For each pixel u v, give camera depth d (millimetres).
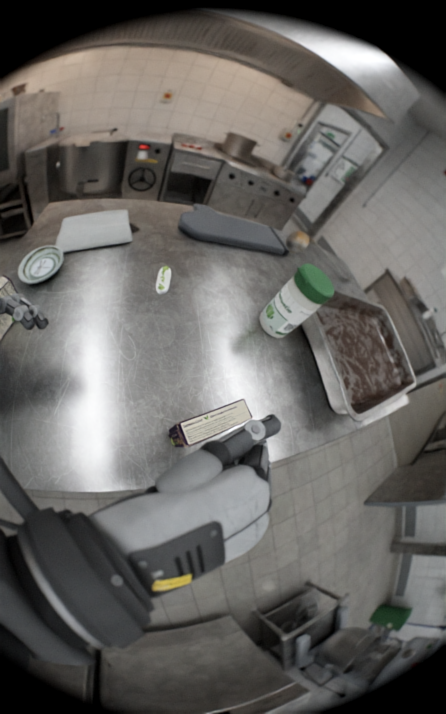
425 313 1308
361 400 429
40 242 296
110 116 732
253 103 806
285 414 339
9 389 200
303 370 392
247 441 112
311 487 1265
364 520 1296
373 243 1804
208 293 382
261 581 877
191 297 365
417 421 2291
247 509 79
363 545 1185
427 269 1232
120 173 1080
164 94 627
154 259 373
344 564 1060
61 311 270
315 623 463
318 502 1237
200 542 62
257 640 590
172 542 57
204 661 257
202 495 76
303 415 352
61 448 207
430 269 1197
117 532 53
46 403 219
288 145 1274
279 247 522
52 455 199
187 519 66
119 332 294
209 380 316
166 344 313
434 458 1476
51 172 773
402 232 1380
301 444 328
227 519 72
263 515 87
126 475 226
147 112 810
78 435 222
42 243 297
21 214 1117
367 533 1250
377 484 1502
